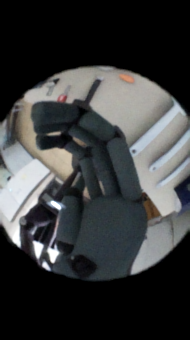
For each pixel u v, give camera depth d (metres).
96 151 0.060
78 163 0.989
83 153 0.068
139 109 0.066
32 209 0.238
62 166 1.455
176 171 0.094
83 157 0.073
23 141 1.247
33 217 0.210
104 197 0.058
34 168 1.287
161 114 0.053
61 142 0.051
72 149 0.061
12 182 0.719
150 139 0.085
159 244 0.382
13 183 0.733
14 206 0.563
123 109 0.074
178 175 0.102
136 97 0.052
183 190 0.090
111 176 0.057
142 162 0.121
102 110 0.083
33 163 1.316
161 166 0.111
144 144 0.094
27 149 1.410
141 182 0.150
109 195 0.058
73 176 0.854
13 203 0.572
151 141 0.092
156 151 0.098
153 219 0.639
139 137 0.096
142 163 0.122
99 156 0.059
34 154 1.457
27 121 0.830
